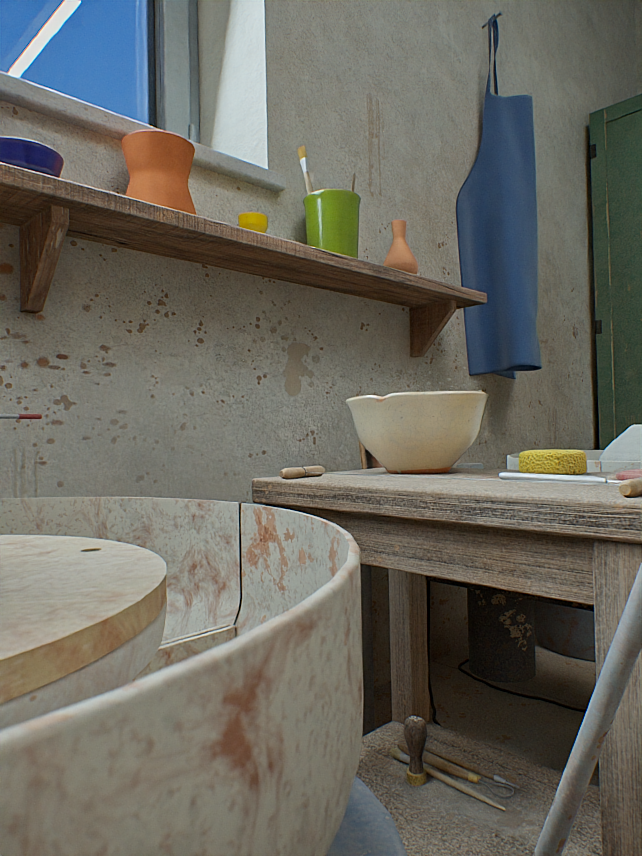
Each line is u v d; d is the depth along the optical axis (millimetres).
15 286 875
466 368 1684
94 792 103
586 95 2312
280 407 1212
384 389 1437
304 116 1283
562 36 2179
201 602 432
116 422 975
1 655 176
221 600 421
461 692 1349
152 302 1025
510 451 1837
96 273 959
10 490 862
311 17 1306
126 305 992
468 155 1723
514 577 525
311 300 1281
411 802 706
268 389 1193
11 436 865
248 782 133
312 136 1297
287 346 1231
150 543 460
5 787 92
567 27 2211
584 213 2267
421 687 898
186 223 901
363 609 1097
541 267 2013
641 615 381
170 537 452
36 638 190
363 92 1417
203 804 122
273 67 1227
